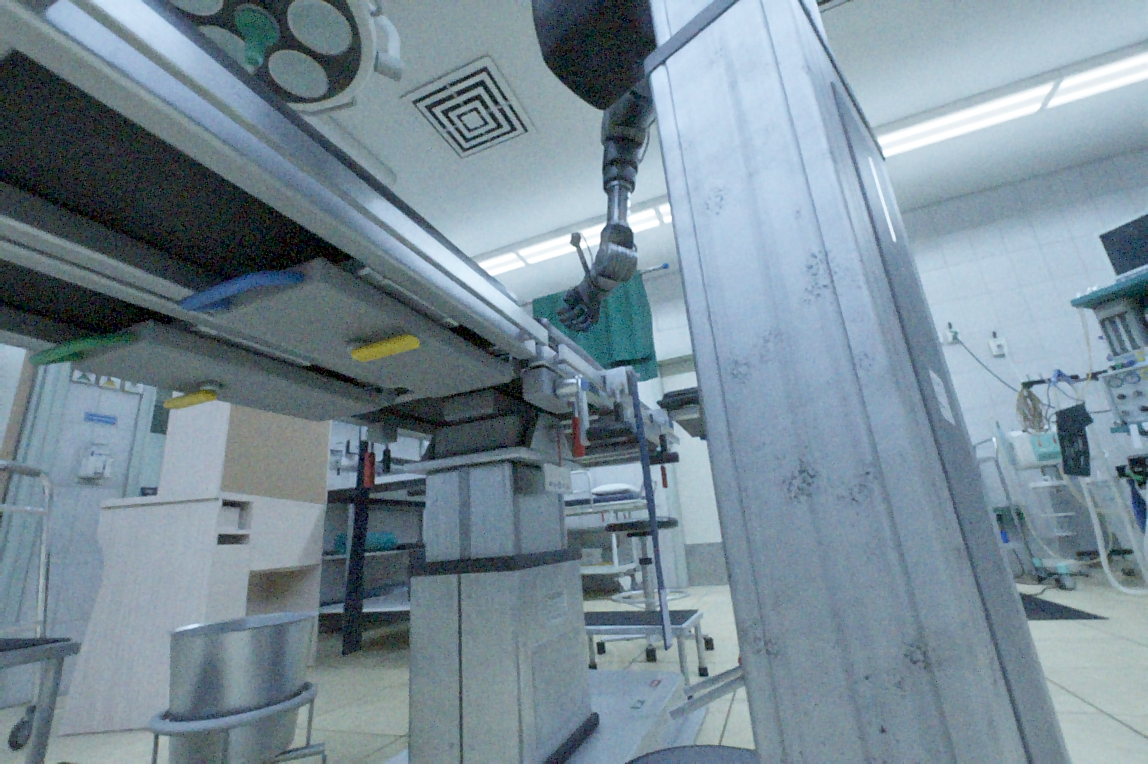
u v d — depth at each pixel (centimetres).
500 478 92.8
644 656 203.1
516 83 283.6
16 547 212.3
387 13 241.4
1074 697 125.9
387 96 285.2
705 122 33.1
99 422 247.2
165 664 166.0
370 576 388.5
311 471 246.9
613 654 210.8
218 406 189.8
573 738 91.9
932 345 36.1
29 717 157.2
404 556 426.7
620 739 95.7
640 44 59.2
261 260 52.3
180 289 50.2
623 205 96.7
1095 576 315.6
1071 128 352.1
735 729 122.8
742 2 32.5
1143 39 287.5
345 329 54.6
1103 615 210.3
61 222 41.9
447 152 328.9
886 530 22.5
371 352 55.9
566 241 426.3
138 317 61.9
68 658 221.9
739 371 28.7
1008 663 24.4
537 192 373.4
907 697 21.1
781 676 24.6
